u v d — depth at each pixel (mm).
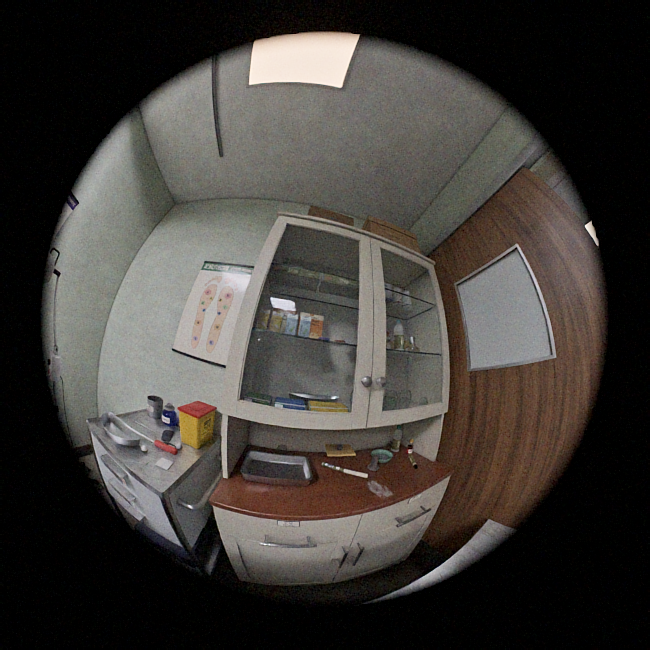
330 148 603
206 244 778
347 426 377
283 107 307
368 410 405
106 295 359
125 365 401
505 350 323
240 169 710
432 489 250
